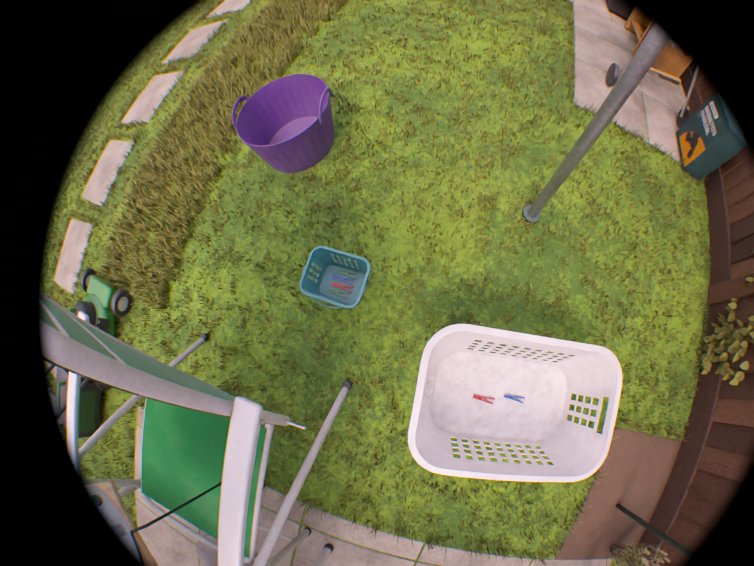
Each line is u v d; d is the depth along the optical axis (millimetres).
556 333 1106
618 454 1035
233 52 1287
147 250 1144
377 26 1335
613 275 1132
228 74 1261
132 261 1126
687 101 1045
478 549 999
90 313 968
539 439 1050
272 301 1136
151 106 1324
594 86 1267
